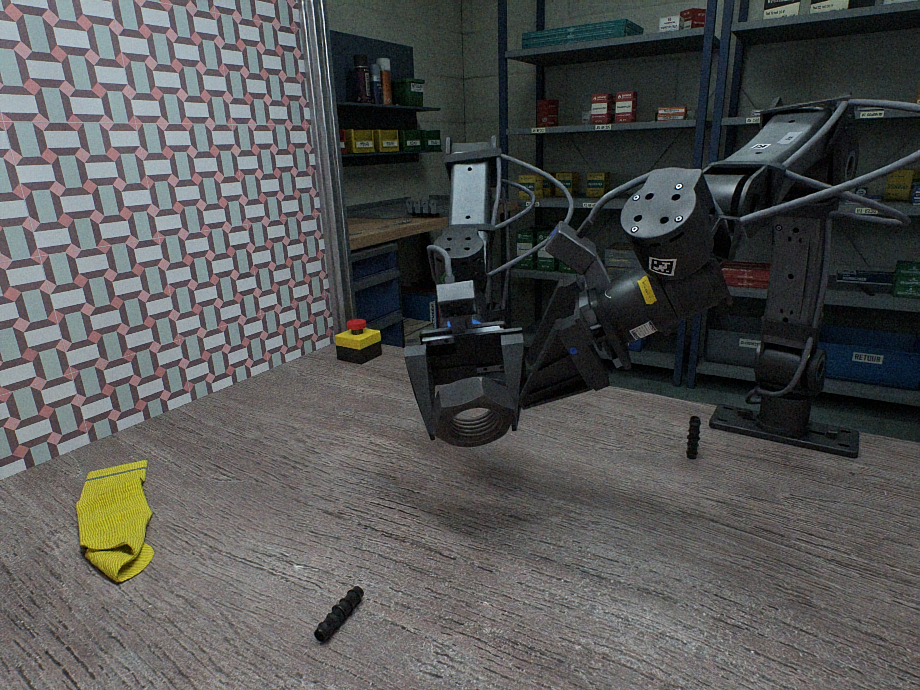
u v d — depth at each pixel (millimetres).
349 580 595
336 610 537
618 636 516
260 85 1069
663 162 3122
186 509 724
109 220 879
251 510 717
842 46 2601
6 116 753
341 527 678
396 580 592
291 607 562
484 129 3588
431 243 3505
